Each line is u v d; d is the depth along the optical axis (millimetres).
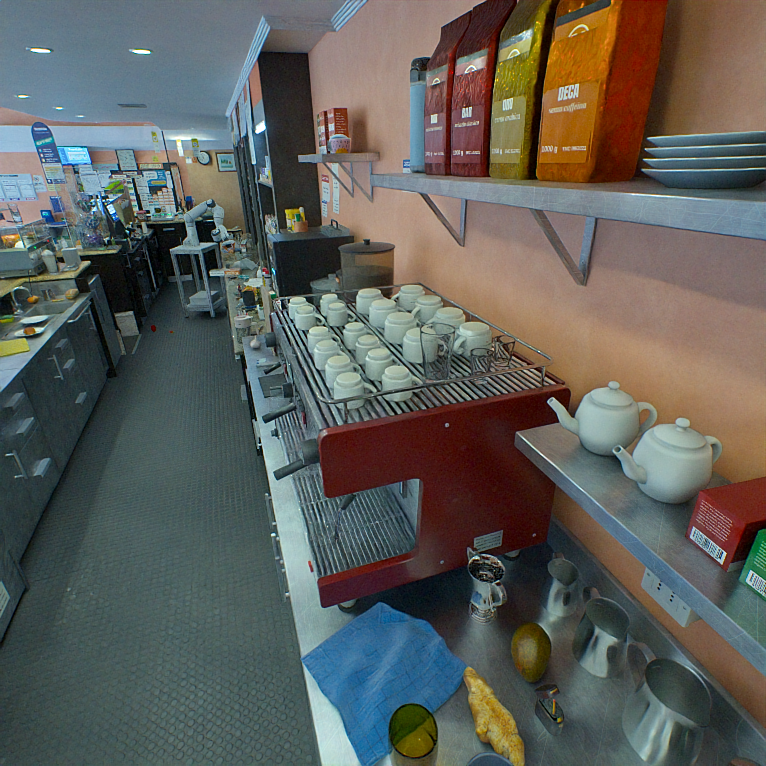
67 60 2856
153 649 1911
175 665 1847
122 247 5369
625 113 641
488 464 925
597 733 791
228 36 2368
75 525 2578
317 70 2629
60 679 1815
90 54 2708
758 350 638
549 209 632
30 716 1700
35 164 8815
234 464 3050
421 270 1687
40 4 1860
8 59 2813
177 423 3550
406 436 831
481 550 1024
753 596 525
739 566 555
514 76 781
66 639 1964
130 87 3900
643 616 901
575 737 786
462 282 1406
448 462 889
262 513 2619
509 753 737
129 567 2299
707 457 621
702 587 536
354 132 2172
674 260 734
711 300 688
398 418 817
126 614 2062
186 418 3616
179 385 4156
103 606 2103
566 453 778
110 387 4155
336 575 933
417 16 1408
